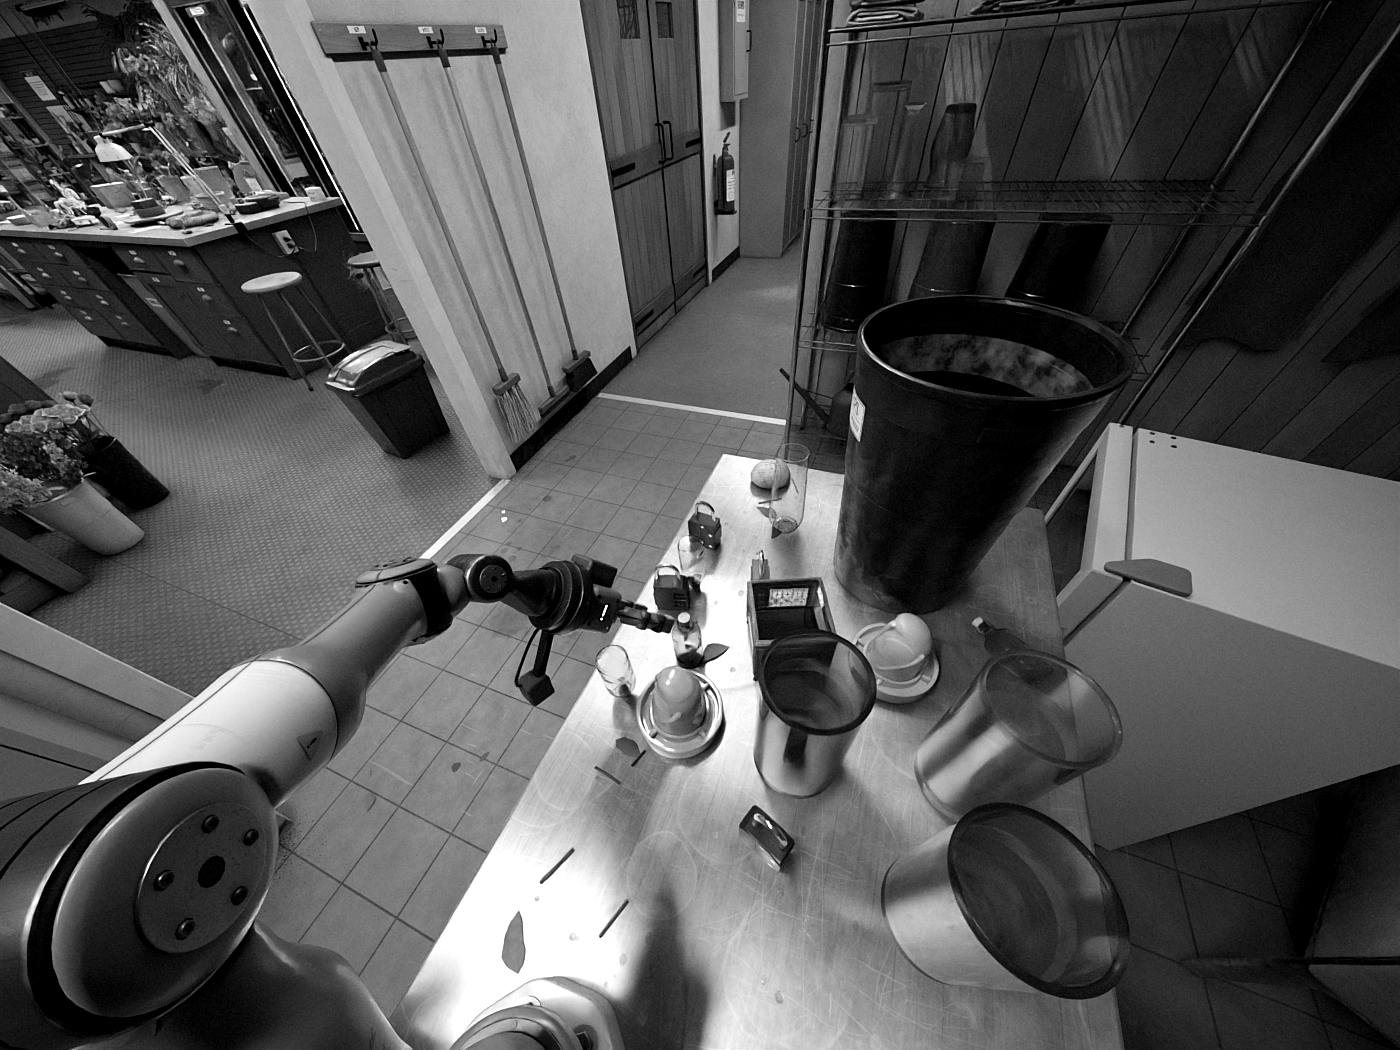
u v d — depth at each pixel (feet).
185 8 13.742
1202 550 2.353
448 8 5.168
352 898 3.904
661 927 1.451
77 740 3.144
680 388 9.591
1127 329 5.608
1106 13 4.185
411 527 7.119
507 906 1.513
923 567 1.878
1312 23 3.790
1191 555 2.335
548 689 1.396
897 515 1.737
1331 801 3.940
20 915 0.334
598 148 7.960
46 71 26.695
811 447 7.892
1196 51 4.158
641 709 1.888
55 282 11.764
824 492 2.817
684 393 9.438
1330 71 3.986
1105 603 2.424
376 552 6.786
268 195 10.201
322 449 8.833
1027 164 5.031
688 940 1.426
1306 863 3.667
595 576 1.395
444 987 1.387
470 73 5.574
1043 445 1.379
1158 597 2.222
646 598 2.345
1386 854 2.660
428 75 5.139
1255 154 4.436
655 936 1.437
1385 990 2.299
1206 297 4.236
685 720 1.705
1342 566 2.233
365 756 4.726
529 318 7.114
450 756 4.671
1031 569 2.319
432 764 4.628
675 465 7.783
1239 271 4.936
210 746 0.503
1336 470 2.690
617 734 1.878
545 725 4.831
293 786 0.563
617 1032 1.267
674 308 12.167
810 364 7.361
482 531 6.955
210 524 7.479
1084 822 1.572
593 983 1.373
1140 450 2.927
